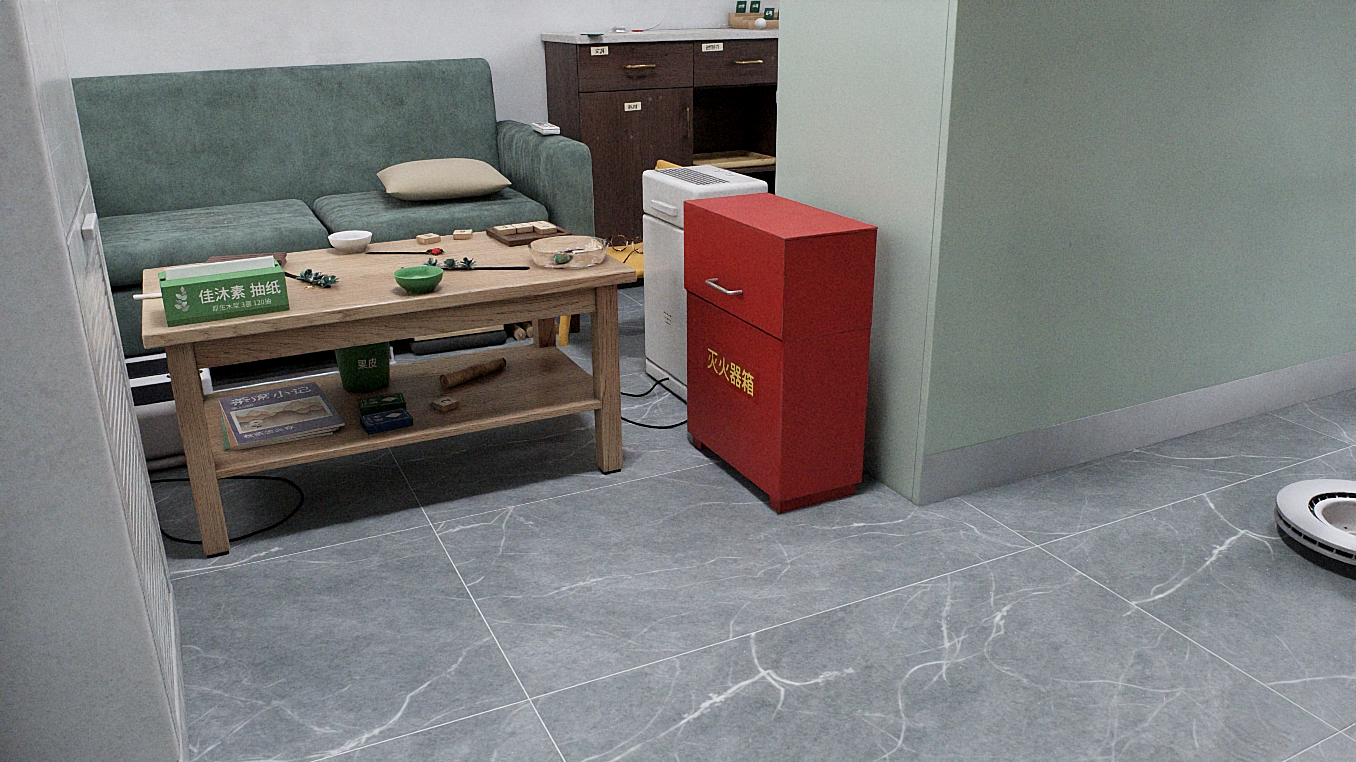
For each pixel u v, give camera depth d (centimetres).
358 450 195.7
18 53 94.9
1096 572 182.3
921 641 163.6
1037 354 208.3
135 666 118.3
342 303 185.4
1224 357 236.7
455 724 145.6
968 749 139.8
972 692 151.3
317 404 211.2
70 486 109.0
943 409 201.4
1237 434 238.6
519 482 218.6
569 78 333.0
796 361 193.8
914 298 197.1
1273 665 155.7
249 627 168.2
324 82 311.0
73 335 104.6
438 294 190.3
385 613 172.2
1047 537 194.4
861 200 207.2
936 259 189.4
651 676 155.9
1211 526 197.4
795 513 204.6
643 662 159.2
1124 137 200.4
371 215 280.2
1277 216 229.5
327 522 202.3
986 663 157.9
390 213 282.2
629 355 294.6
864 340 199.4
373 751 140.3
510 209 290.3
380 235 275.0
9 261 99.9
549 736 143.2
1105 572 182.3
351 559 188.9
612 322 210.7
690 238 217.6
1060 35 185.3
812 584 179.9
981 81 180.6
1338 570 181.3
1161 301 220.4
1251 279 232.2
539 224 238.3
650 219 259.9
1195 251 220.4
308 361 290.7
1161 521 199.6
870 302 197.2
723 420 218.4
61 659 114.2
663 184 249.5
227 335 175.3
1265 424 244.0
